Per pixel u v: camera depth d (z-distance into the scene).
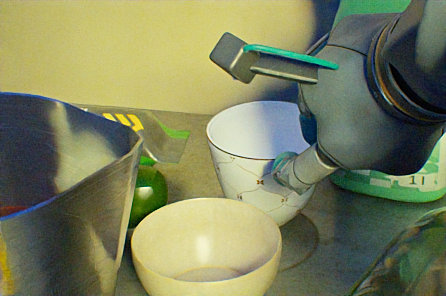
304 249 0.757
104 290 0.619
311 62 0.542
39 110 0.654
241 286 0.651
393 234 0.770
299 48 0.910
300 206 0.763
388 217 0.790
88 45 0.958
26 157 0.673
